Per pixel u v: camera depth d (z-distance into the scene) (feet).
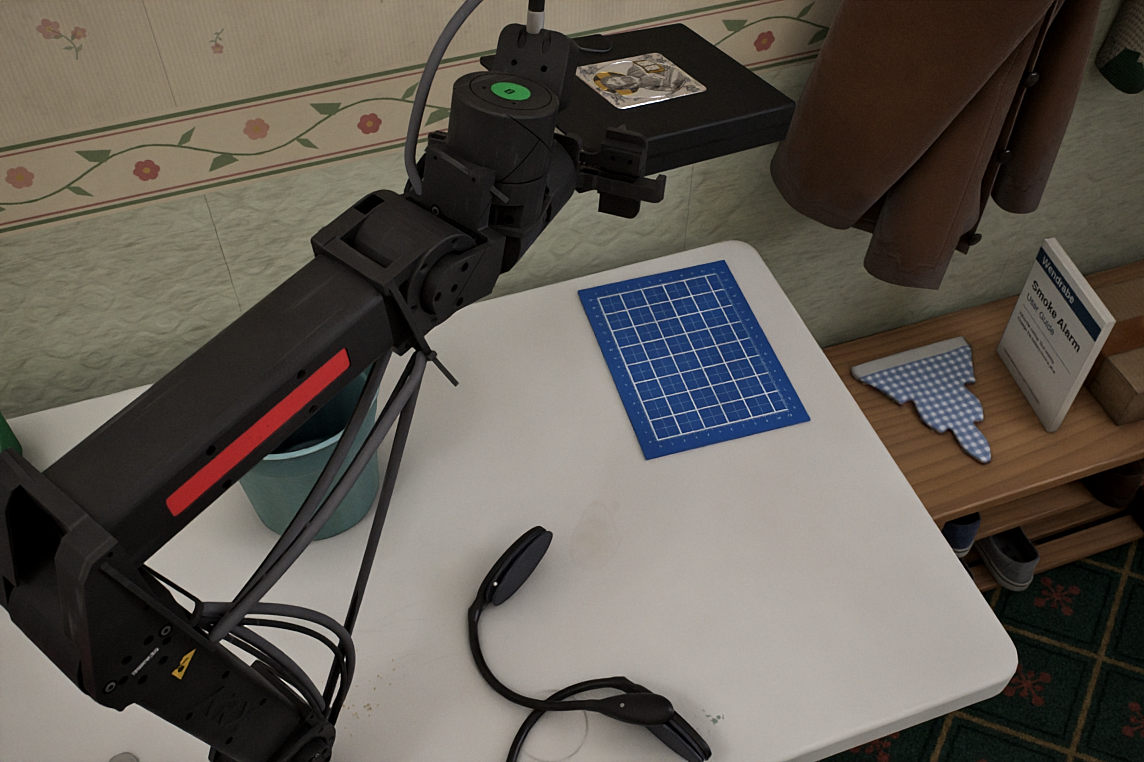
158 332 3.878
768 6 3.742
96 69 3.118
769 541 3.443
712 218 4.402
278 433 1.937
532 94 2.144
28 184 3.303
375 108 3.515
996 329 5.263
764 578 3.360
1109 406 4.907
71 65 3.086
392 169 3.709
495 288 4.279
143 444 1.787
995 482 4.705
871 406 4.966
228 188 3.547
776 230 4.583
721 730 3.057
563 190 2.422
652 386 3.825
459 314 4.055
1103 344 4.454
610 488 3.568
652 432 3.699
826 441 3.689
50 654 1.836
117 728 3.059
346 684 2.562
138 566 1.812
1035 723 5.605
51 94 3.127
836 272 4.923
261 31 3.201
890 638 3.234
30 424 3.731
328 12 3.227
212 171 3.482
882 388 5.000
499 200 2.148
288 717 2.476
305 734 2.556
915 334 5.243
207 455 1.816
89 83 3.141
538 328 4.011
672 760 3.004
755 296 4.114
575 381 3.853
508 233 2.205
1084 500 5.419
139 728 3.059
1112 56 4.350
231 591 3.330
